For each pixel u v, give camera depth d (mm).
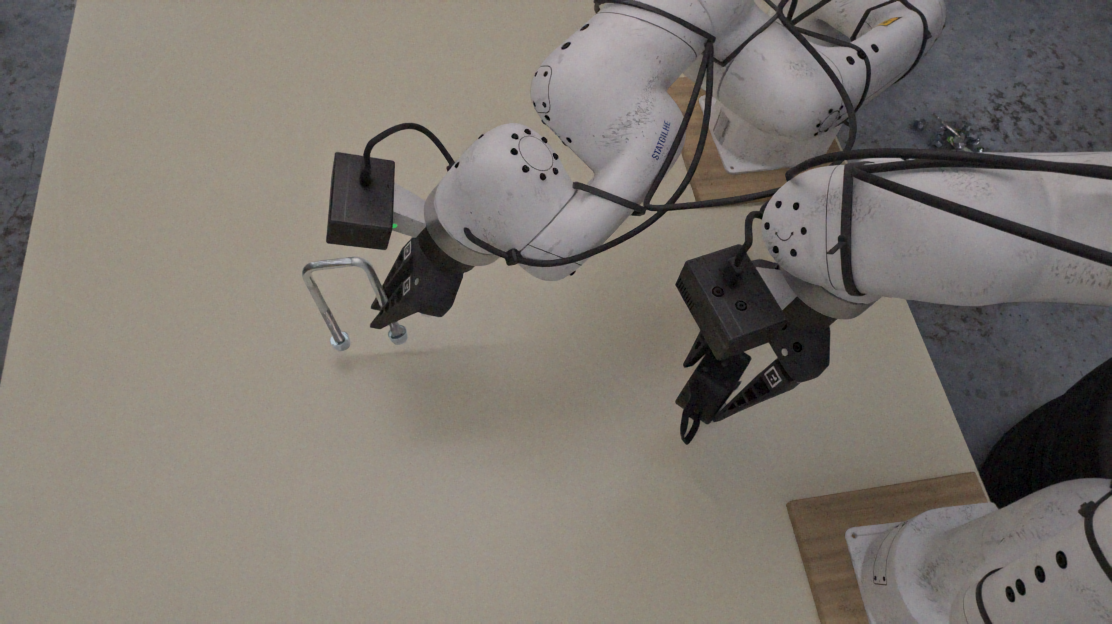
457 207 567
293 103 969
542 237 555
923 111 2297
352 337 819
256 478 740
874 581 689
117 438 749
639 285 877
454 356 817
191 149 923
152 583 688
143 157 912
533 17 1075
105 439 748
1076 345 1940
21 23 2206
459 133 965
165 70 980
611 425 793
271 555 708
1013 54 2451
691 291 522
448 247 594
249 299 832
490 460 766
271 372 794
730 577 728
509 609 700
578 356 828
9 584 679
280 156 927
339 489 741
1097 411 1346
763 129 643
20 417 752
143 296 825
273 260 858
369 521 729
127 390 773
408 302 673
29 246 844
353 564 709
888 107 2294
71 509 714
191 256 852
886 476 788
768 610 716
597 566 724
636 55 546
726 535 747
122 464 737
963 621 456
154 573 692
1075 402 1434
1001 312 1971
